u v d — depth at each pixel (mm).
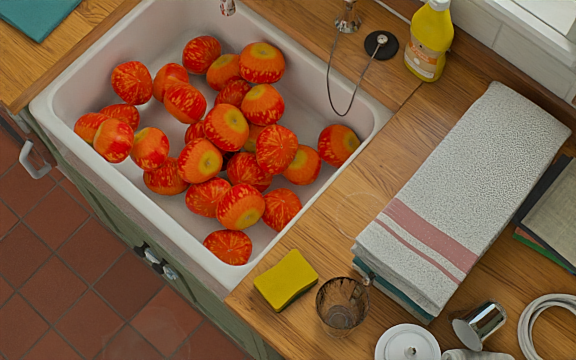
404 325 1137
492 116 1239
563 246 1238
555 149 1209
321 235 1273
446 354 1140
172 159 1515
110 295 2168
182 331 2125
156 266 1639
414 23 1269
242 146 1495
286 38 1471
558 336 1198
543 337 1198
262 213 1457
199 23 1669
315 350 1199
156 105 1637
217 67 1584
